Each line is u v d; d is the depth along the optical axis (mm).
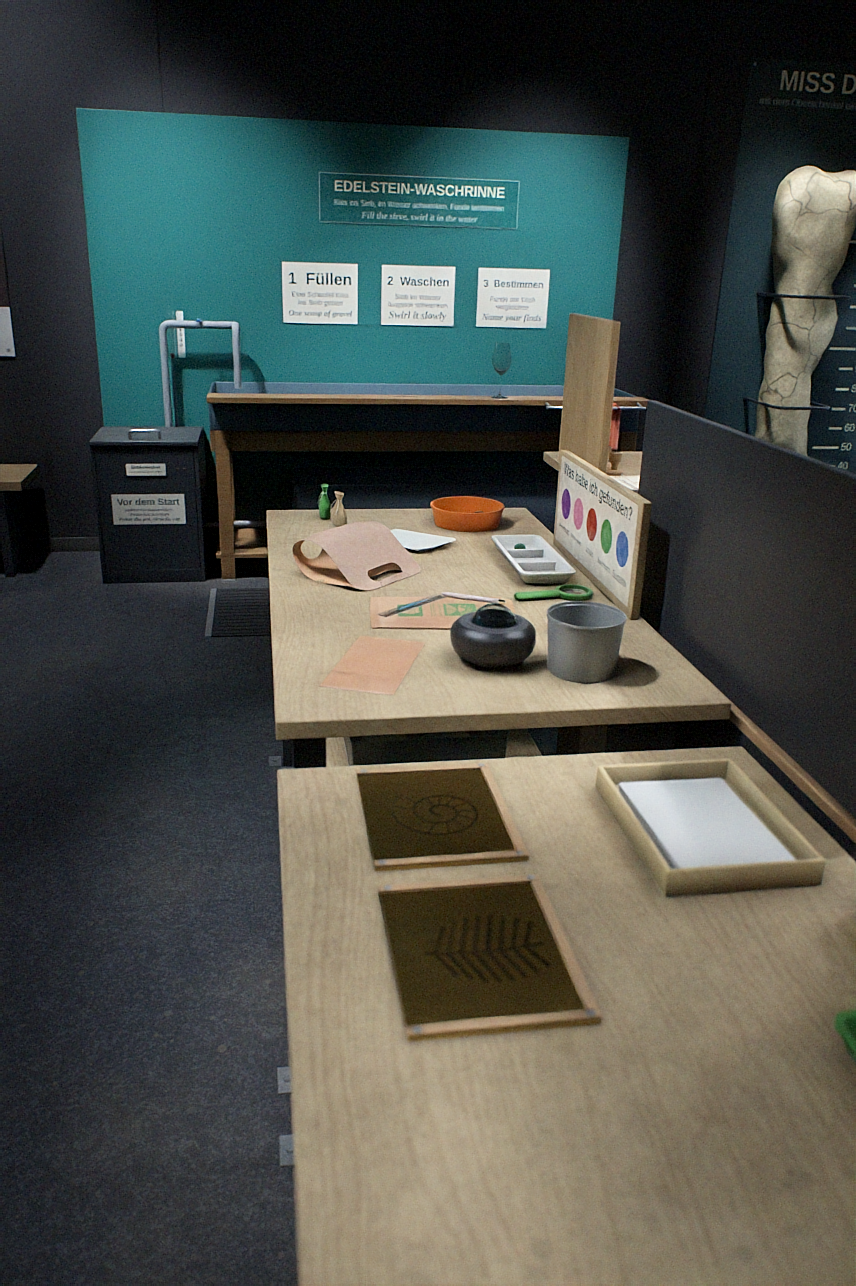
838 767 1330
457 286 4601
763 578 1514
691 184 4615
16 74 4038
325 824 1285
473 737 2247
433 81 4289
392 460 4849
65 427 4564
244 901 2244
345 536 2107
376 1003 980
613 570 1985
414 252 4517
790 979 1031
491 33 4257
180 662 3532
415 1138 831
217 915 2193
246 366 4581
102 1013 1902
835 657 1329
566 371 2477
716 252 4748
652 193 4602
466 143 4386
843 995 1011
